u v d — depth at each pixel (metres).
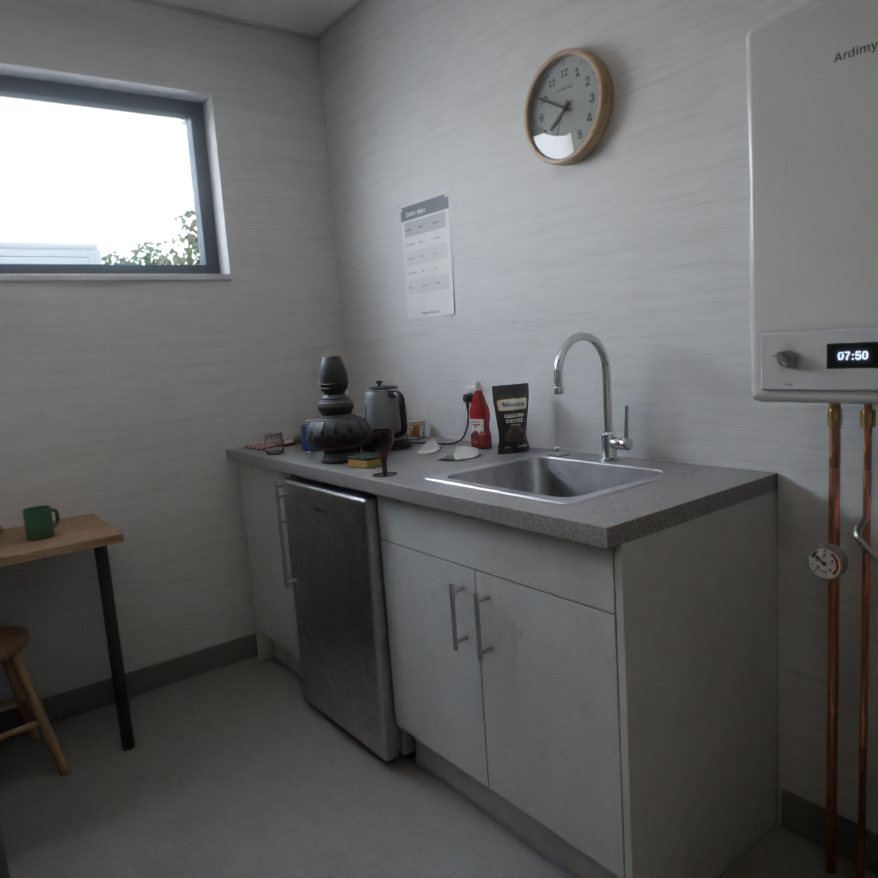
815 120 1.239
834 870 1.619
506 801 1.844
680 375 1.855
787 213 1.299
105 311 2.602
